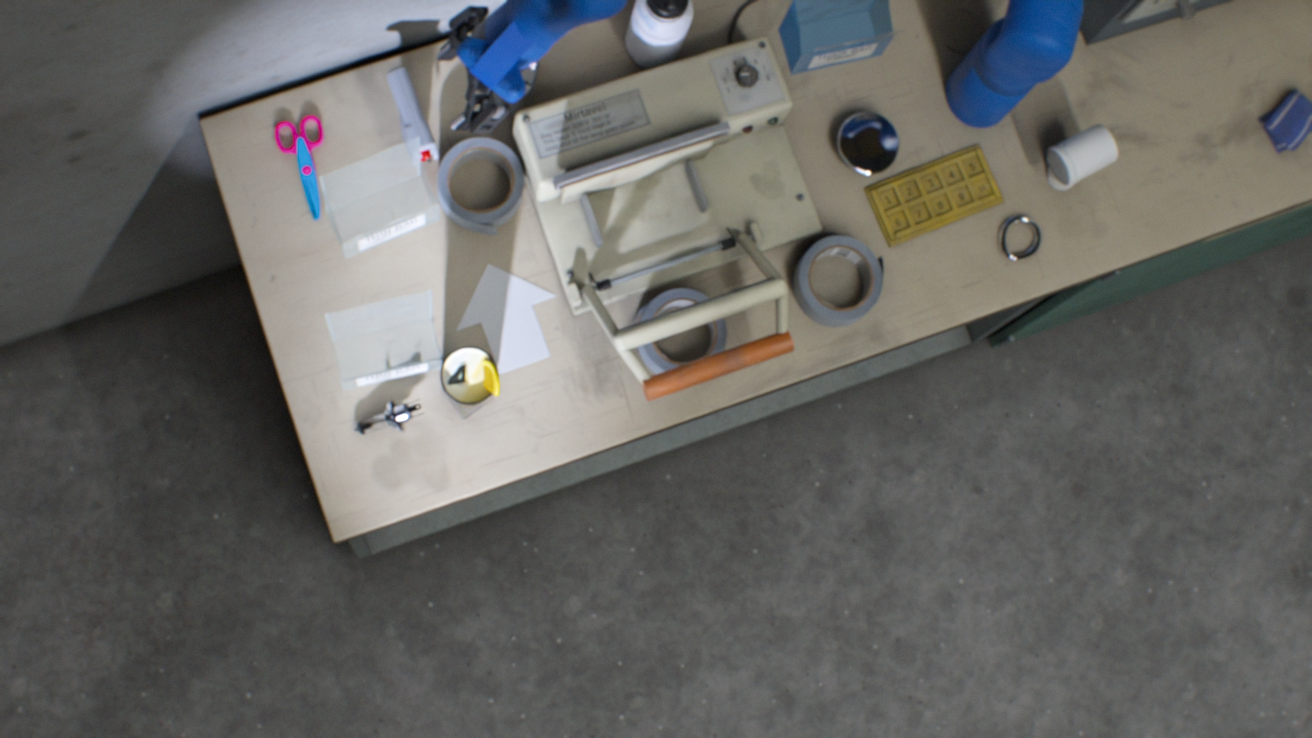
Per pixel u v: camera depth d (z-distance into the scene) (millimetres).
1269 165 2584
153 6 2040
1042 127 2552
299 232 2411
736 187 2468
